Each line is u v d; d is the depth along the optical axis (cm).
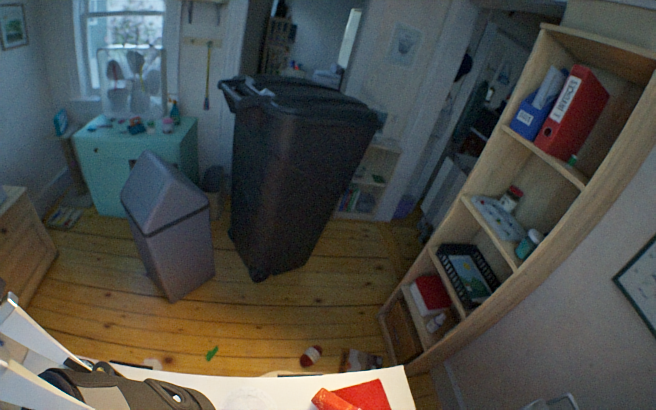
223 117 181.9
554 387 67.4
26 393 8.2
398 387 63.7
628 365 44.2
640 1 38.6
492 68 228.6
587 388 54.9
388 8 148.6
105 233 154.4
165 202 98.4
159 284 128.0
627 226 53.8
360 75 177.8
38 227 103.8
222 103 174.8
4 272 75.5
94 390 15.5
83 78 135.7
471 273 112.2
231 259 174.1
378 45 165.9
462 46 152.2
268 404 52.8
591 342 59.1
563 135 62.7
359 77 178.7
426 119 188.4
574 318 68.0
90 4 110.0
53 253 118.2
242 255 166.3
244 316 144.3
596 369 54.3
